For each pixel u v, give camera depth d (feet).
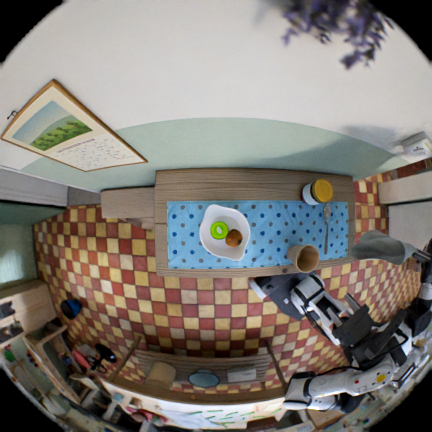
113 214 2.410
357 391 0.294
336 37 0.181
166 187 1.700
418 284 4.252
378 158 0.990
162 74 0.461
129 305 4.423
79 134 0.716
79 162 1.142
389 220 4.291
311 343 4.314
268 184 1.695
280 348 4.327
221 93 0.610
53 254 4.504
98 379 4.210
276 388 2.208
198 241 1.675
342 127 0.731
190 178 1.701
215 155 1.381
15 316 1.725
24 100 0.215
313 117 0.713
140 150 1.171
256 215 1.681
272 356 3.512
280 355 4.312
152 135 0.961
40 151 0.703
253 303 4.412
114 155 1.159
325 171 1.654
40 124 0.442
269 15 0.187
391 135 0.584
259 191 1.692
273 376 4.260
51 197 3.688
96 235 4.513
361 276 4.397
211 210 1.585
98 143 0.901
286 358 4.301
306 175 1.697
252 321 4.388
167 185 1.700
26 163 0.781
